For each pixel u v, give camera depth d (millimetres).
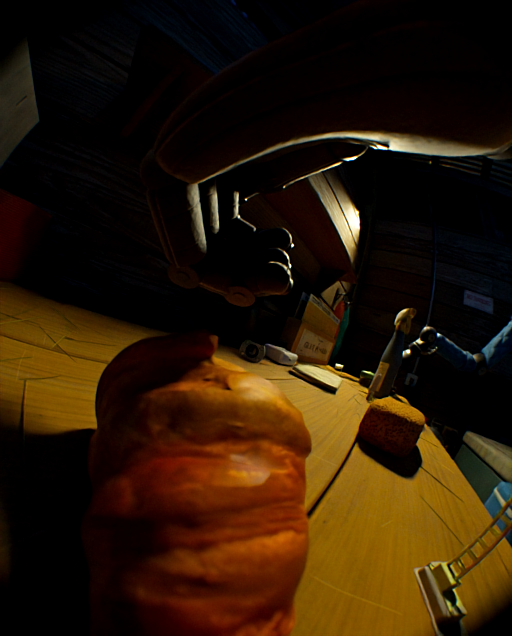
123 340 147
